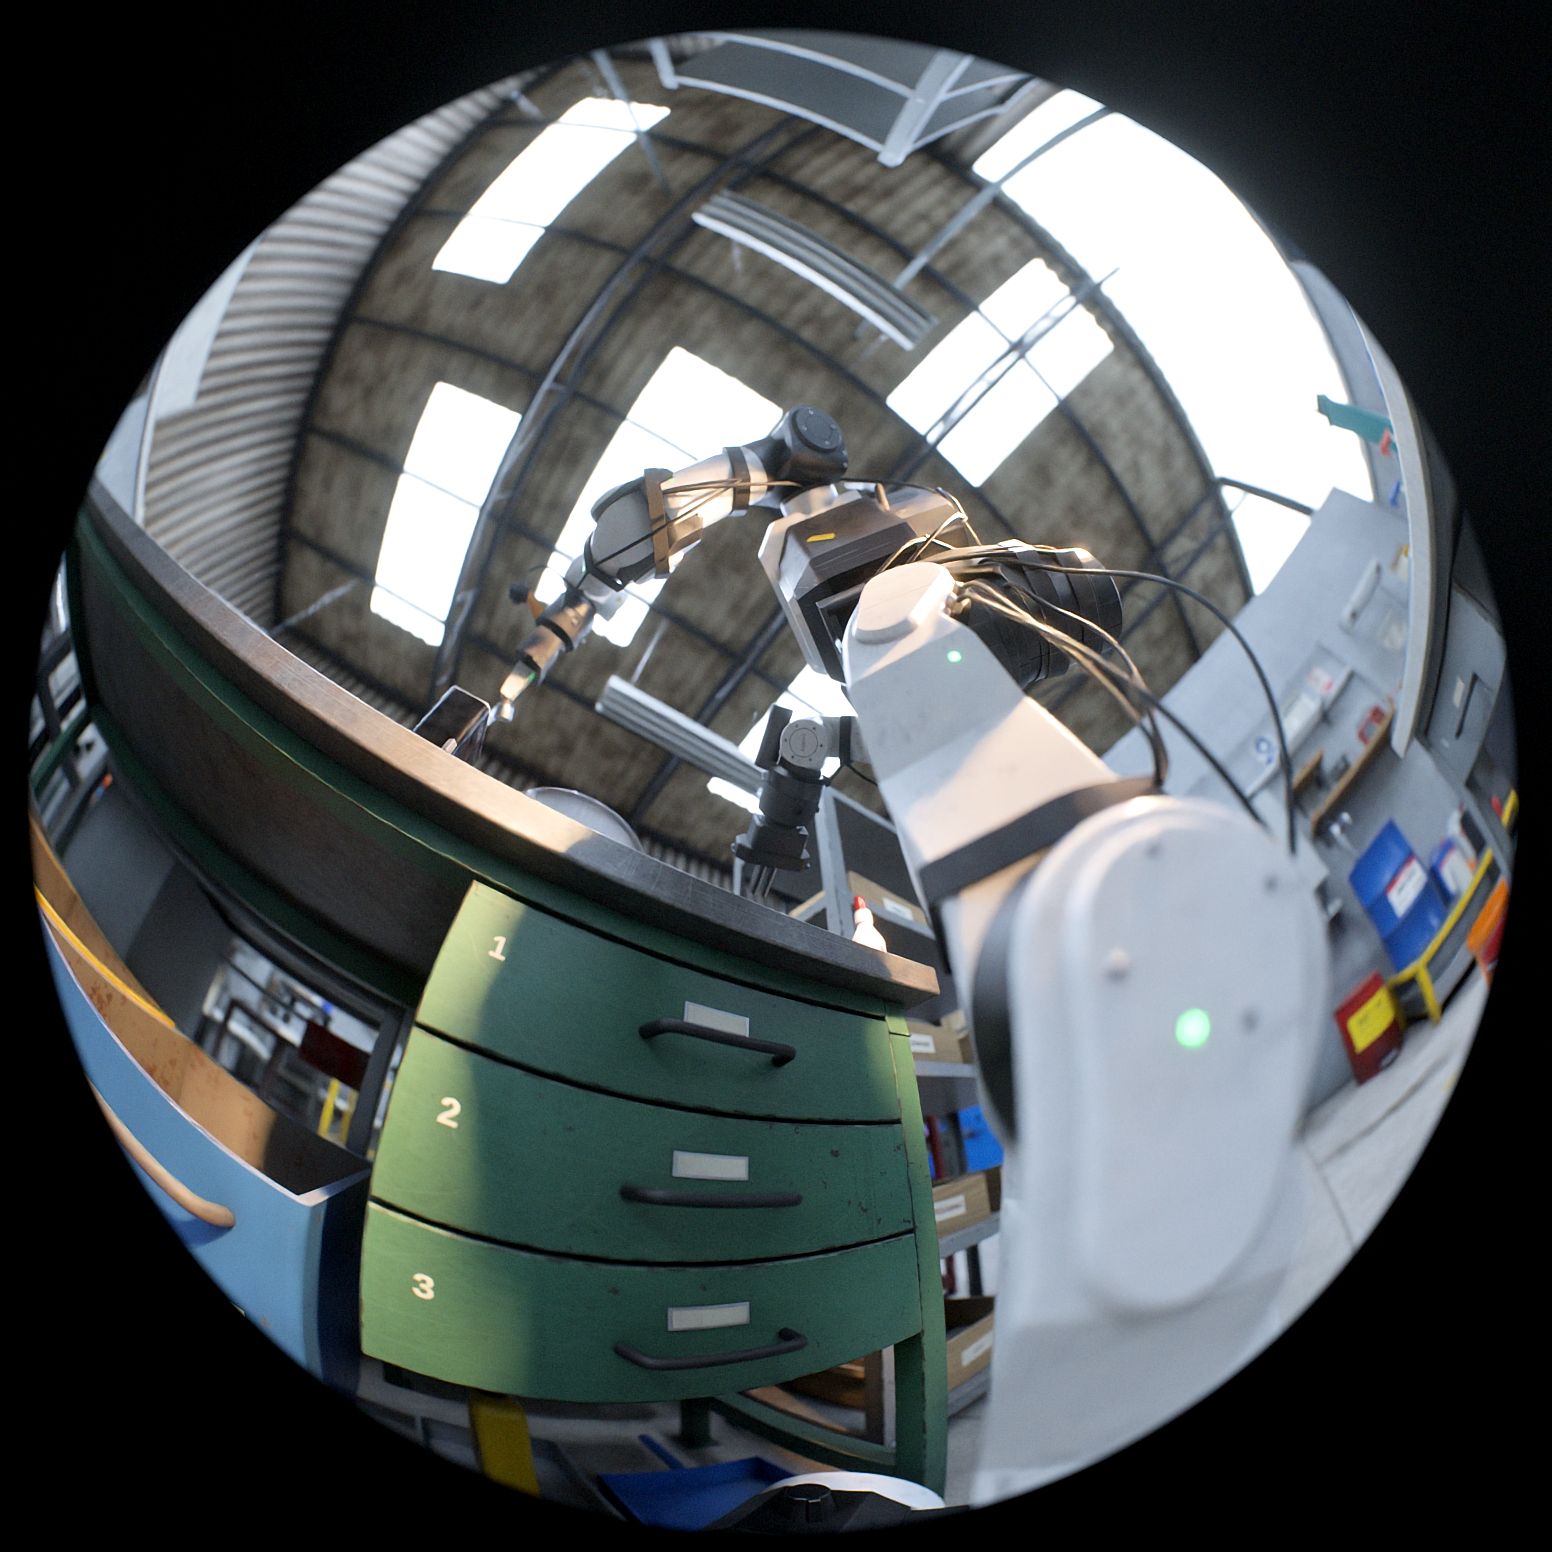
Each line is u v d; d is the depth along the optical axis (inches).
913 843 8.12
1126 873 3.96
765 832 25.76
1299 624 53.28
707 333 89.68
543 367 90.24
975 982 5.35
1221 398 57.57
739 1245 8.24
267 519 81.55
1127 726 180.85
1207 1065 2.18
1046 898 4.62
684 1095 11.09
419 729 15.64
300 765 8.85
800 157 40.51
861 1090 14.82
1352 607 33.03
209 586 64.22
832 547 19.08
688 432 110.73
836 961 17.03
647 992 12.81
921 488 21.40
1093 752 192.97
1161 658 155.41
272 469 68.42
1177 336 50.65
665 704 174.34
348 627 137.39
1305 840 42.89
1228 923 2.88
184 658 5.62
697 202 54.66
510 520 121.45
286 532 96.30
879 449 114.11
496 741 182.84
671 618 147.37
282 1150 7.13
